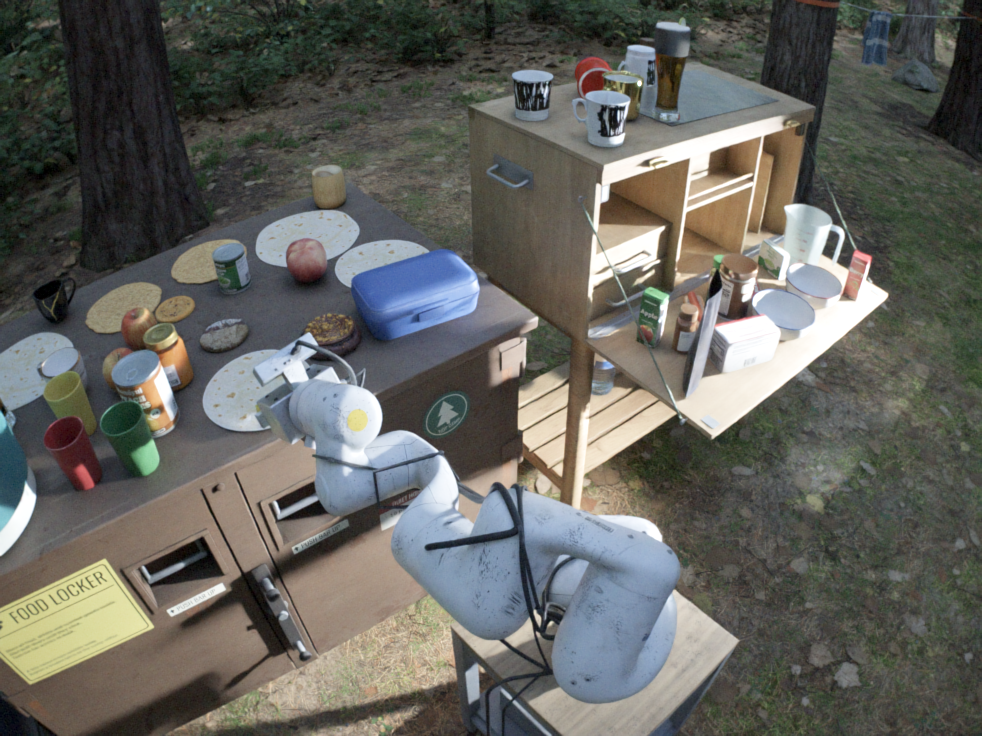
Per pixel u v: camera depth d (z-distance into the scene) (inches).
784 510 75.50
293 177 149.11
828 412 87.93
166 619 42.55
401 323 46.24
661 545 23.74
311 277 51.51
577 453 65.26
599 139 47.85
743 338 51.00
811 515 74.50
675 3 307.04
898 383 92.17
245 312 49.90
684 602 44.21
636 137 49.87
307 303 50.54
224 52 257.15
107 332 48.29
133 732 46.42
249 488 41.51
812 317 55.13
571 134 50.10
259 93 202.37
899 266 118.75
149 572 42.34
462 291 47.24
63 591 35.47
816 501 76.10
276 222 60.65
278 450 40.13
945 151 176.47
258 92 202.23
